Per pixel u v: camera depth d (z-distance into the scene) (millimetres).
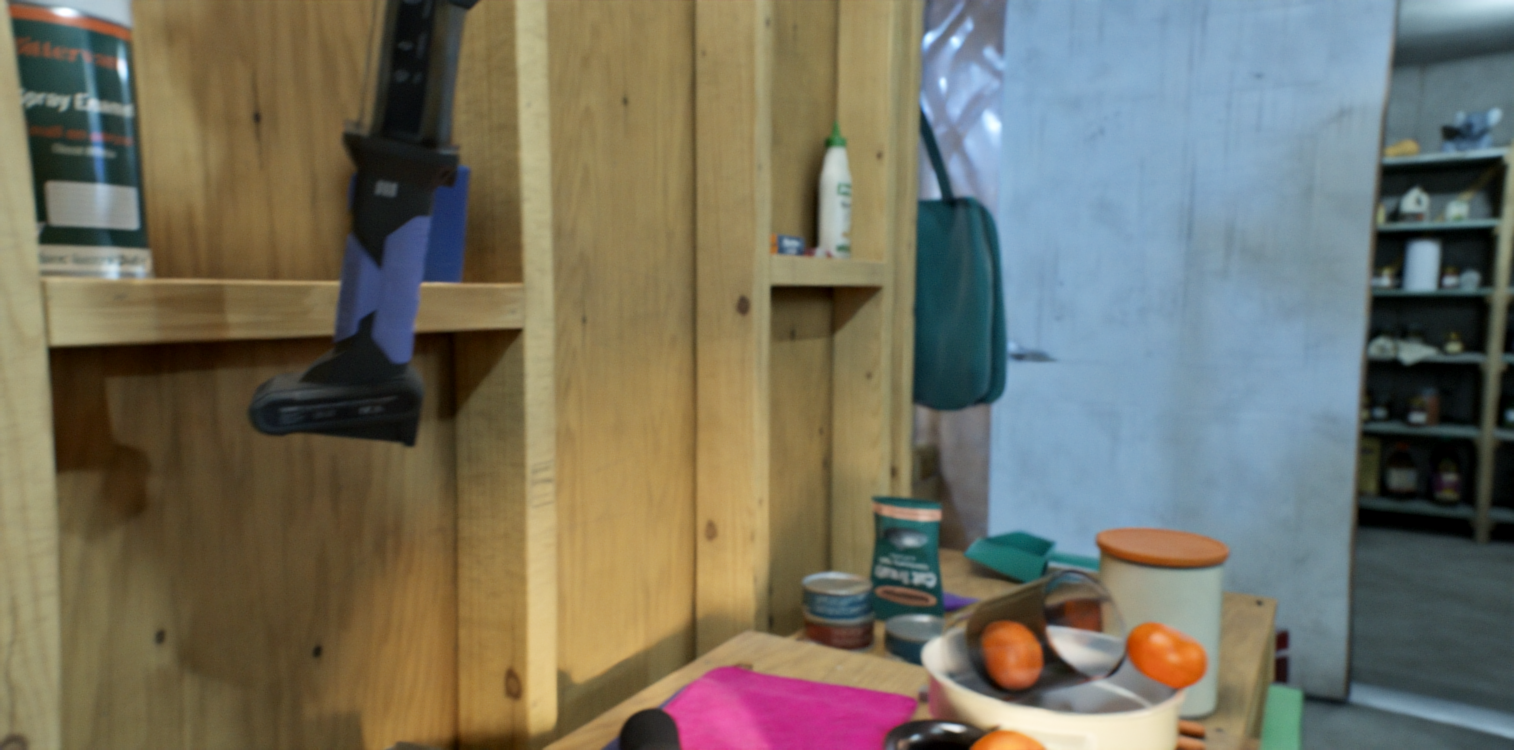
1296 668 2990
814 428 1614
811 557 1628
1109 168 3070
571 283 1089
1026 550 1636
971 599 1399
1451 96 5076
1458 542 4857
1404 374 5237
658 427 1241
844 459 1659
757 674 1059
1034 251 3177
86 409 688
